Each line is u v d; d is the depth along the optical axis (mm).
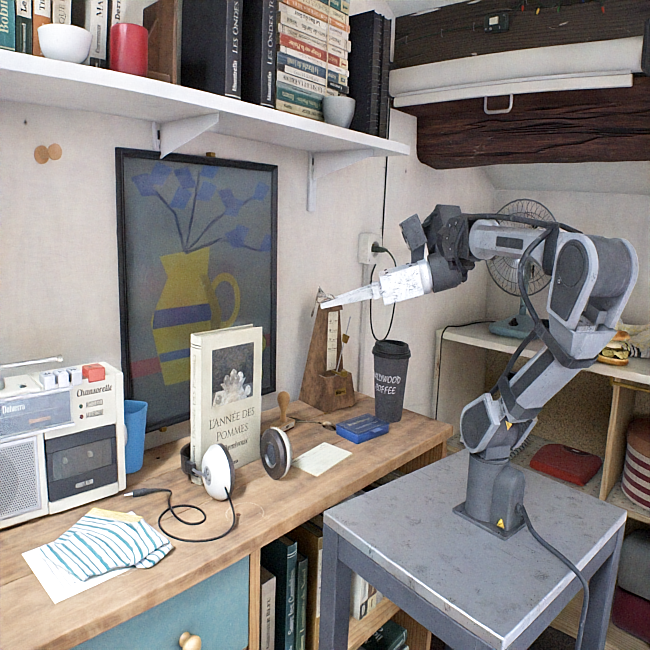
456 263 844
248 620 808
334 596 801
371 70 1153
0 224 794
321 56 1091
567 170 1823
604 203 1847
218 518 810
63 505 785
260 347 980
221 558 725
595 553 745
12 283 820
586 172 1785
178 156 1007
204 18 905
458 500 862
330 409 1265
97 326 941
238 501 861
